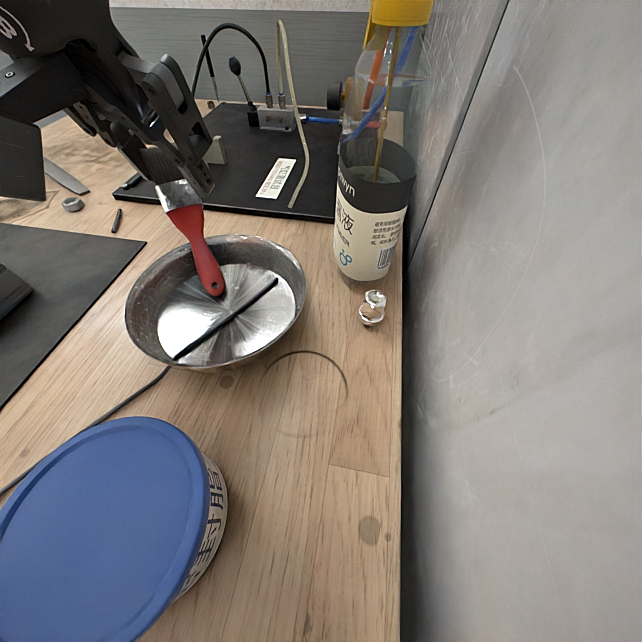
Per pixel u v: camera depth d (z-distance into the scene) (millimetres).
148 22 663
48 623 102
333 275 293
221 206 358
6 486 175
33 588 107
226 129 509
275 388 218
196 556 117
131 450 137
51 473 131
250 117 501
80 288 279
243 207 354
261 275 277
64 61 158
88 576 109
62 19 136
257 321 242
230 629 140
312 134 494
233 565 155
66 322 254
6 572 110
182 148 198
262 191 377
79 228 345
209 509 139
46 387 219
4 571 110
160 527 119
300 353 237
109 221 353
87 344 243
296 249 319
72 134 523
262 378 223
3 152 144
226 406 209
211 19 638
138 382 221
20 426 201
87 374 225
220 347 227
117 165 446
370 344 242
